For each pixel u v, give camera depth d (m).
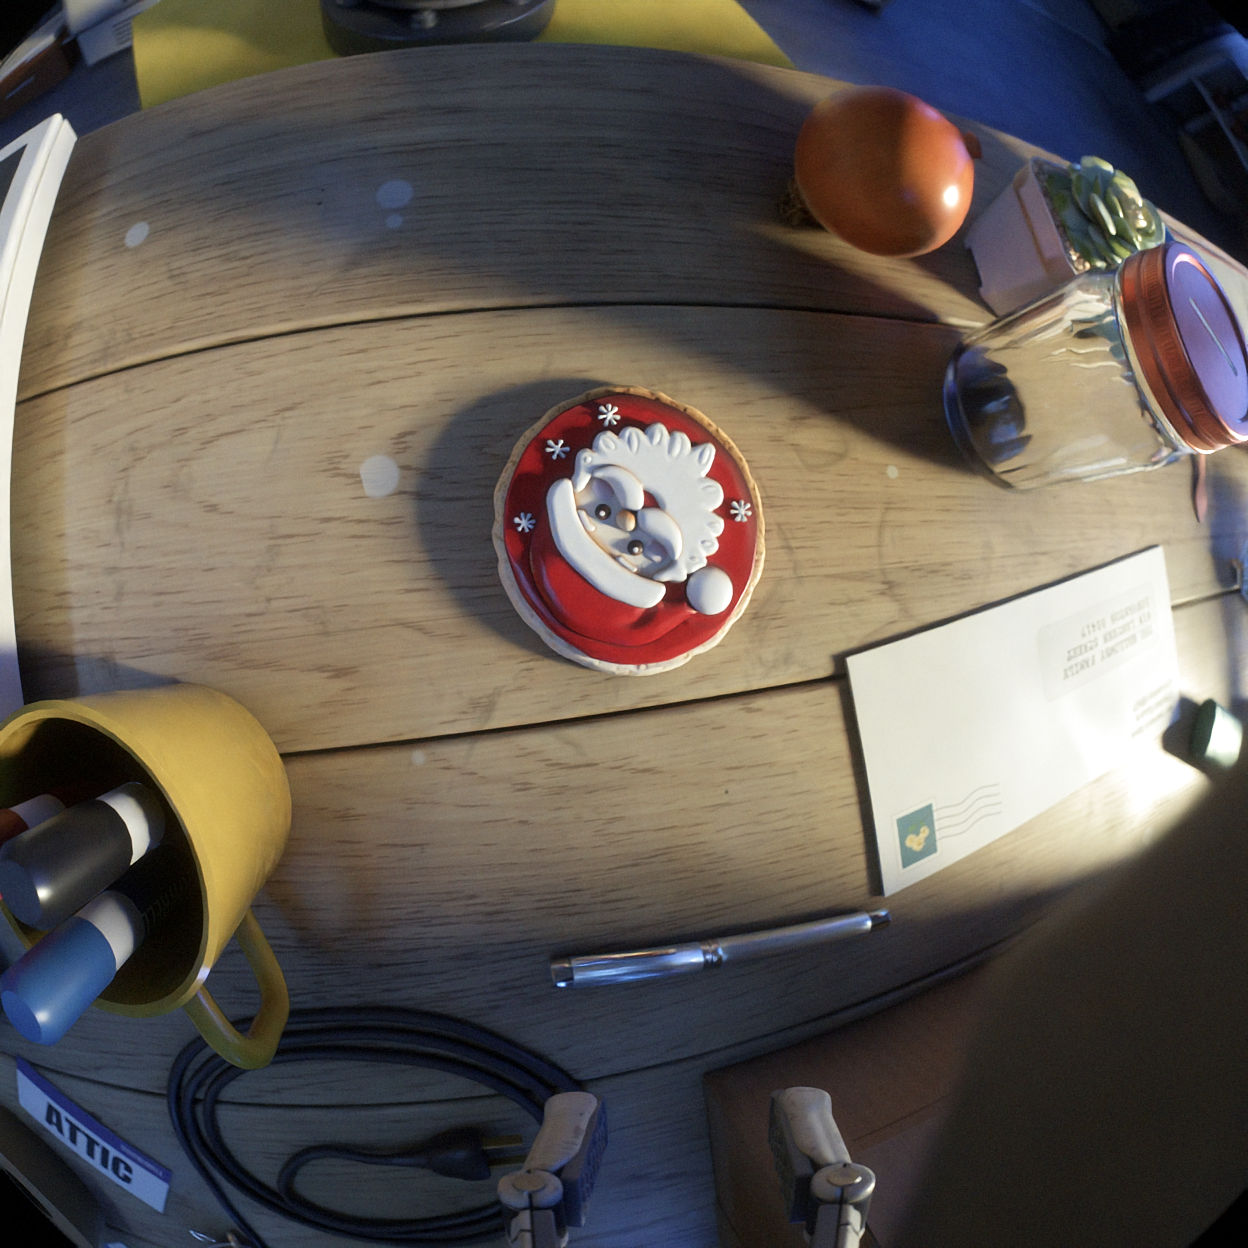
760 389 0.266
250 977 0.214
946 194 0.217
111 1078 0.190
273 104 0.218
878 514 0.277
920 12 1.363
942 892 0.284
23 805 0.116
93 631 0.203
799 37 1.243
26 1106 0.164
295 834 0.222
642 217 0.256
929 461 0.285
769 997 0.263
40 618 0.197
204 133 0.210
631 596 0.235
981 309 0.297
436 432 0.237
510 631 0.242
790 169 0.274
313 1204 0.210
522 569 0.231
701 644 0.249
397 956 0.229
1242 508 0.364
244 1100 0.208
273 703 0.221
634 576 0.235
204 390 0.215
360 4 0.352
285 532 0.223
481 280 0.241
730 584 0.245
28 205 0.152
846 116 0.211
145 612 0.209
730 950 0.246
